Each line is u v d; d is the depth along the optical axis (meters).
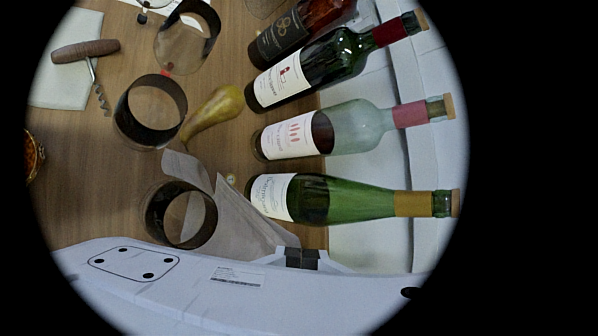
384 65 0.355
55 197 0.203
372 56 0.374
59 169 0.210
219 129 0.356
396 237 0.313
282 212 0.290
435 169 0.262
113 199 0.243
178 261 0.072
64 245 0.199
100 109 0.247
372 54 0.375
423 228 0.265
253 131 0.404
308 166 0.463
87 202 0.224
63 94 0.220
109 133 0.251
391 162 0.335
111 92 0.258
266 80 0.345
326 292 0.055
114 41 0.248
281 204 0.288
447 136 0.265
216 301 0.050
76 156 0.224
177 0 0.337
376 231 0.342
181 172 0.231
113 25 0.267
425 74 0.295
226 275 0.064
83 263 0.060
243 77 0.408
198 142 0.328
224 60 0.385
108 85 0.256
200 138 0.331
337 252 0.399
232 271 0.067
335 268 0.086
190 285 0.057
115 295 0.050
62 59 0.210
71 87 0.226
